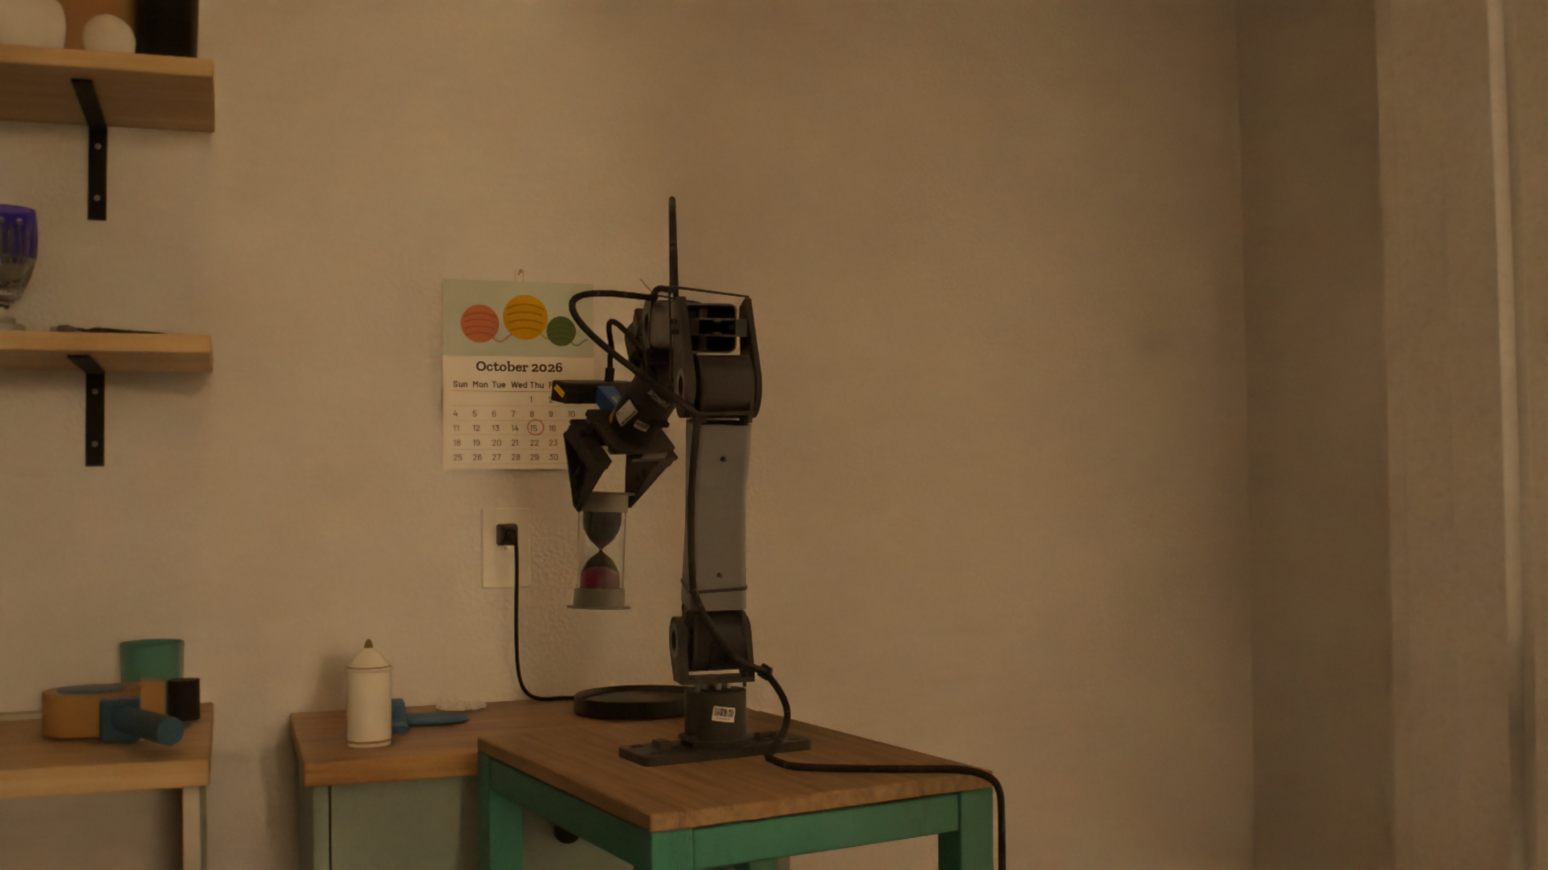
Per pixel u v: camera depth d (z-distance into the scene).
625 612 2.221
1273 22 2.551
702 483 1.519
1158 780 2.531
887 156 2.398
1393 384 0.863
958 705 2.405
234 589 2.033
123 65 1.729
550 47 2.213
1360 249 2.354
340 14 2.109
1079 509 2.496
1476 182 0.783
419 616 2.117
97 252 1.987
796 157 2.343
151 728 1.598
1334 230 2.411
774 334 2.319
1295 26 2.497
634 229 2.248
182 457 2.016
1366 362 2.342
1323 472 2.435
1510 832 0.760
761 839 1.302
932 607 2.396
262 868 2.031
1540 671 0.704
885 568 2.370
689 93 2.286
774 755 1.520
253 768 2.032
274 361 2.062
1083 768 2.481
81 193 1.983
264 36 2.072
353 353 2.099
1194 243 2.596
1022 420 2.465
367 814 1.713
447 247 2.150
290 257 2.074
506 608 2.160
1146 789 2.522
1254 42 2.599
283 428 2.063
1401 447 0.857
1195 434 2.582
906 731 2.372
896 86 2.408
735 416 1.521
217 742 2.017
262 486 2.050
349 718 1.771
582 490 1.825
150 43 1.857
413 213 2.135
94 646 1.968
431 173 2.146
